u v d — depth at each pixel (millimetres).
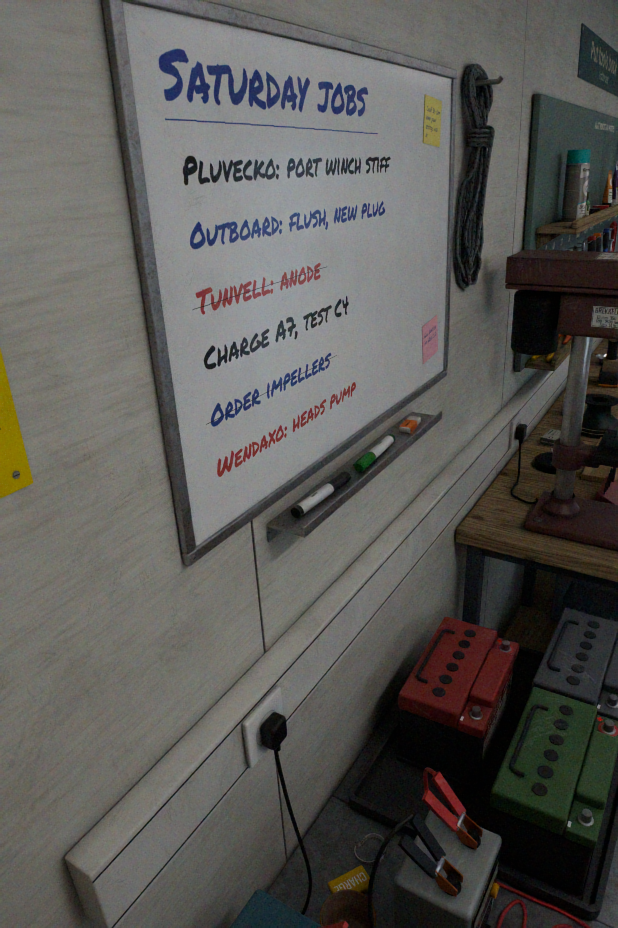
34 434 559
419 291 1195
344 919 1055
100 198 571
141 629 724
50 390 565
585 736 1152
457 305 1399
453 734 1250
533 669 1580
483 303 1550
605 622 1437
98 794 710
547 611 2493
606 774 1076
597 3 2035
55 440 579
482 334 1587
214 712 860
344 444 1039
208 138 662
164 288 650
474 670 1324
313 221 855
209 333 721
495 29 1305
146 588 719
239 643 903
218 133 673
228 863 991
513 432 1814
